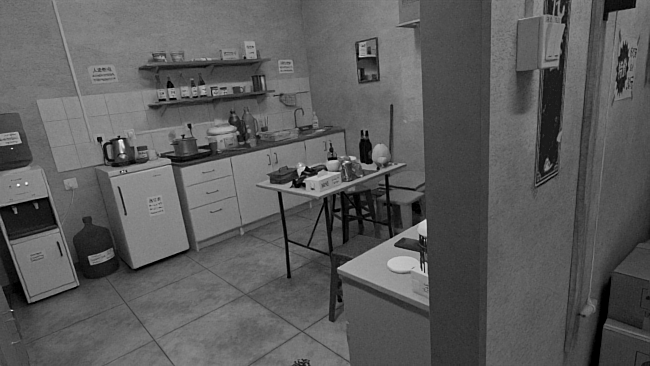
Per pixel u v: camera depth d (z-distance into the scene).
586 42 0.910
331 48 4.112
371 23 3.634
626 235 1.689
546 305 0.973
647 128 1.695
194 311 2.322
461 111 0.604
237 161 3.377
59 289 2.728
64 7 2.831
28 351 2.106
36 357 2.044
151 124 3.353
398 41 3.461
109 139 3.143
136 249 2.927
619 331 1.337
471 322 0.695
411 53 3.393
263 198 3.620
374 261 1.167
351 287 1.138
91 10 2.948
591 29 0.912
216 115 3.758
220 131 3.382
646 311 1.308
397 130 3.731
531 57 0.632
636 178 1.670
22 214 2.622
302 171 2.155
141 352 1.987
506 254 0.738
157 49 3.312
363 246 1.991
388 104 3.731
